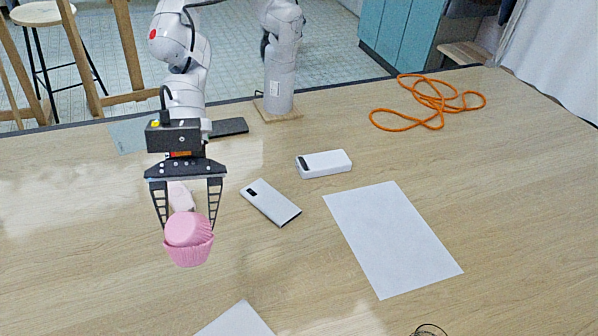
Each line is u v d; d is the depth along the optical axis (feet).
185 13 1.975
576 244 3.043
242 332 2.211
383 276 2.673
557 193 3.477
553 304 2.623
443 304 2.552
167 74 9.486
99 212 2.877
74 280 2.457
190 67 2.172
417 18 8.901
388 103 4.381
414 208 3.184
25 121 7.676
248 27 12.006
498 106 4.541
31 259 2.541
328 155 3.457
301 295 2.514
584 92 4.405
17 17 6.684
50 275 2.468
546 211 3.292
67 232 2.722
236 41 11.194
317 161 3.382
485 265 2.817
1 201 2.876
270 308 2.429
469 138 4.002
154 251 2.667
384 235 2.944
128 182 3.129
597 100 4.328
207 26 11.801
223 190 3.153
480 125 4.204
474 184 3.472
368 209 3.132
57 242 2.654
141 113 3.857
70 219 2.807
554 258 2.920
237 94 9.080
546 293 2.683
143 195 3.039
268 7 3.349
